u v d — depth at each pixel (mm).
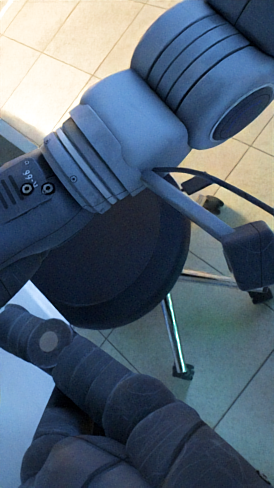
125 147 223
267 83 218
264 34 208
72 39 1713
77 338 135
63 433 118
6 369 416
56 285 721
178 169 231
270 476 863
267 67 209
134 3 1598
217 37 218
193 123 224
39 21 1881
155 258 650
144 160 224
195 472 93
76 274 705
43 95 1679
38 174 240
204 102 215
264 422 901
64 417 125
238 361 970
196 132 226
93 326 683
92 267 694
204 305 1056
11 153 1652
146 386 116
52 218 232
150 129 224
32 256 238
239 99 215
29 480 105
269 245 187
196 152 1226
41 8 1910
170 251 651
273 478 859
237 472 94
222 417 947
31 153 259
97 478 97
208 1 230
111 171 230
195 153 1226
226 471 93
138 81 242
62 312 709
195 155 1224
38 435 119
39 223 231
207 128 224
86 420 130
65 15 1797
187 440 100
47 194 233
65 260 727
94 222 725
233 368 970
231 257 192
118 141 225
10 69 1862
